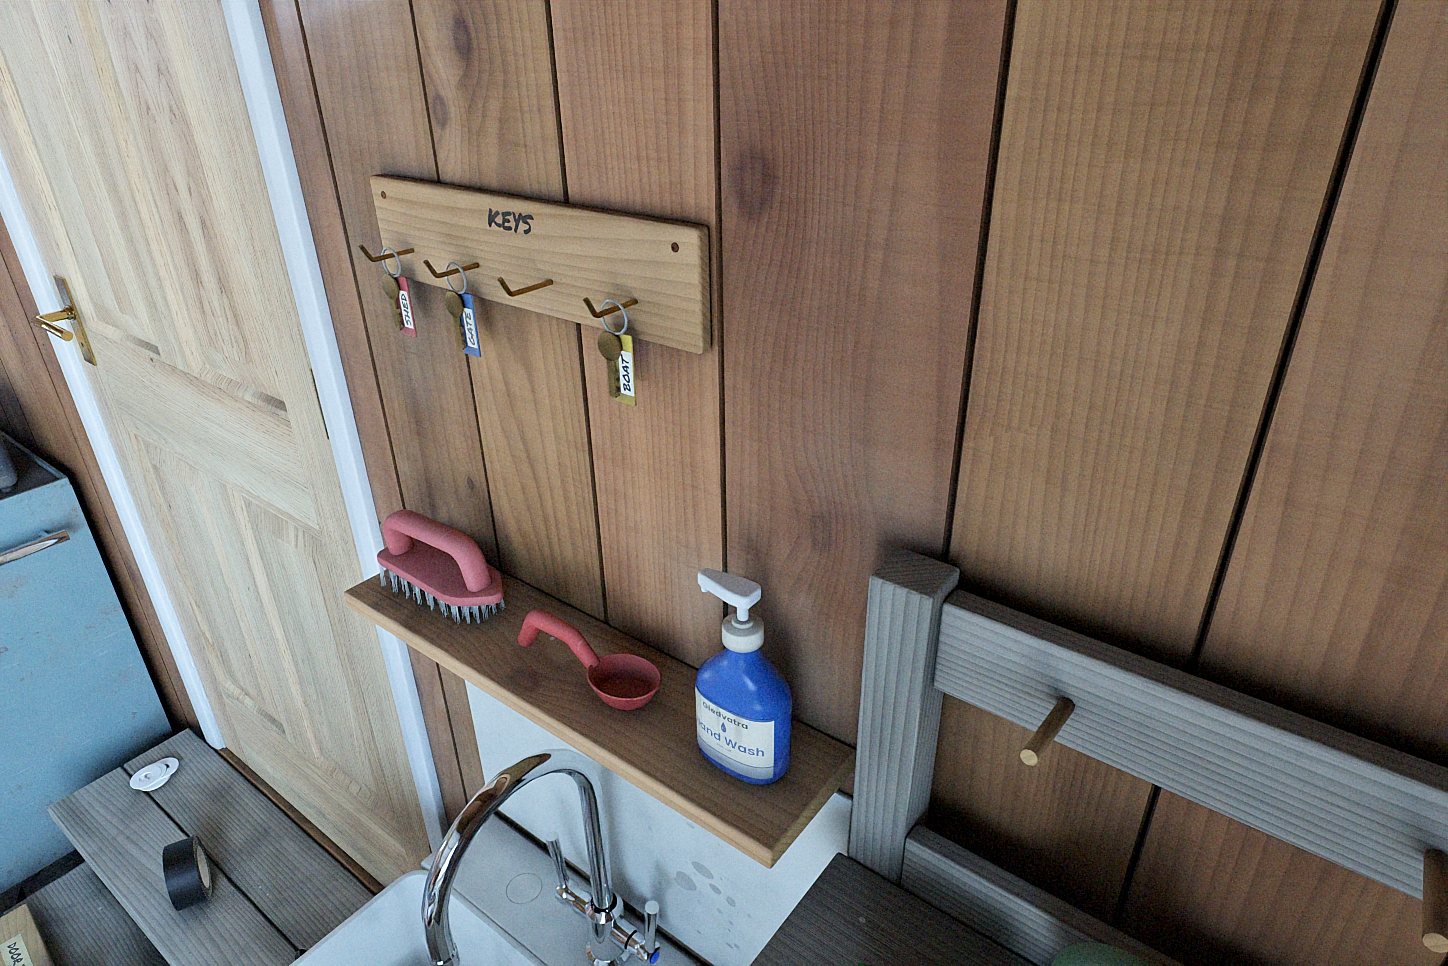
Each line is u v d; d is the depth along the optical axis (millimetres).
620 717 763
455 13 684
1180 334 457
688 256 615
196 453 1402
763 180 574
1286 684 494
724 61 558
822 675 720
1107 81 433
